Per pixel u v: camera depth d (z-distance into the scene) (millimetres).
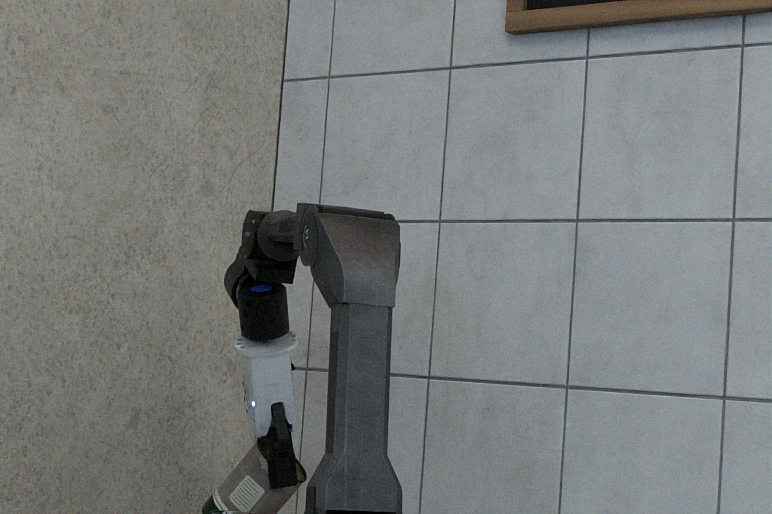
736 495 1645
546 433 1791
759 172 1672
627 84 1781
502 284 1851
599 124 1797
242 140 2033
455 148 1915
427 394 1900
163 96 1908
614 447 1737
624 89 1783
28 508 1732
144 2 1879
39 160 1742
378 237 1389
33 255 1736
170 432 1923
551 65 1846
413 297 1927
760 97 1681
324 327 2006
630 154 1769
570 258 1799
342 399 1326
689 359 1696
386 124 1984
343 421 1322
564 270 1802
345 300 1339
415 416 1904
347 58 2036
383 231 1396
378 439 1329
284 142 2084
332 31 2059
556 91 1837
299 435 2010
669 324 1715
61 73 1768
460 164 1908
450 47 1939
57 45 1763
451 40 1941
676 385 1701
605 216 1779
